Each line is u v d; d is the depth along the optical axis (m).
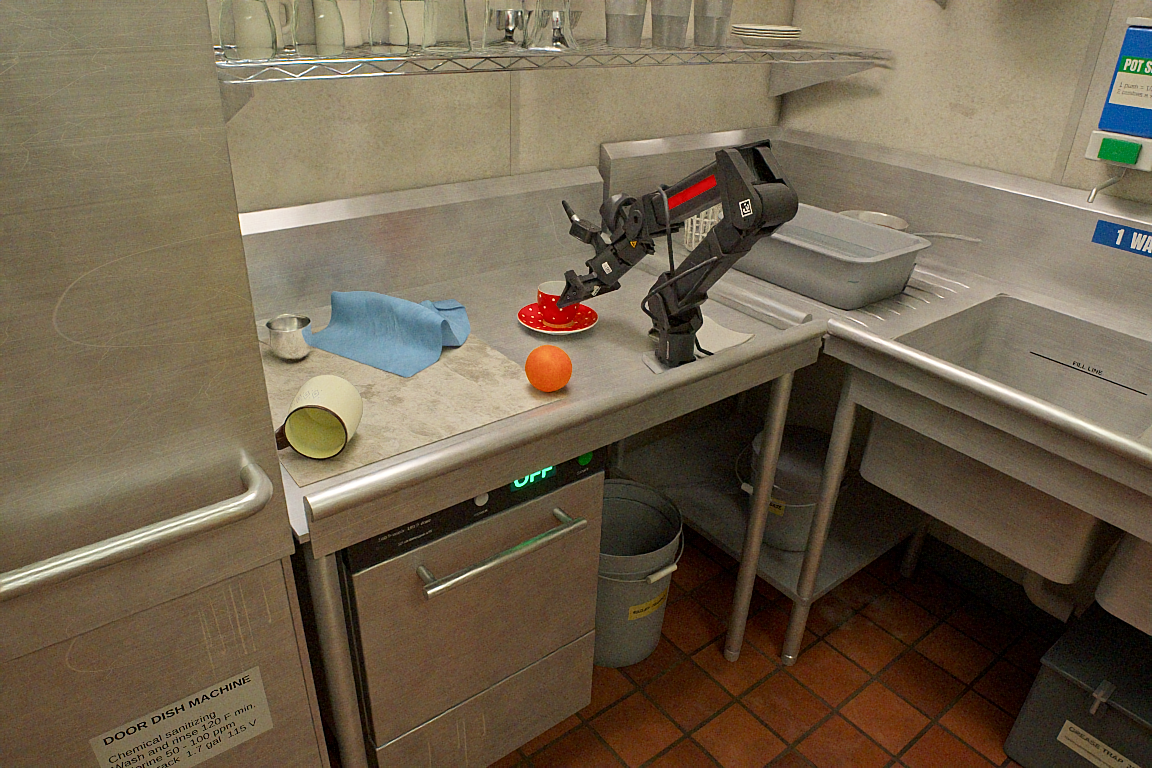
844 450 1.580
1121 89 1.453
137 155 0.653
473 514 1.204
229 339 0.768
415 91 1.529
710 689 1.804
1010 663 1.897
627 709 1.746
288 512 0.948
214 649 0.920
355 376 1.271
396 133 1.540
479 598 1.290
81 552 0.696
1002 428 1.251
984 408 1.268
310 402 1.010
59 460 0.709
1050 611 1.732
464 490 1.042
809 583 1.747
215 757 0.984
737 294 1.574
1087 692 1.468
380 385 1.247
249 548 0.876
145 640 0.857
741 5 1.975
